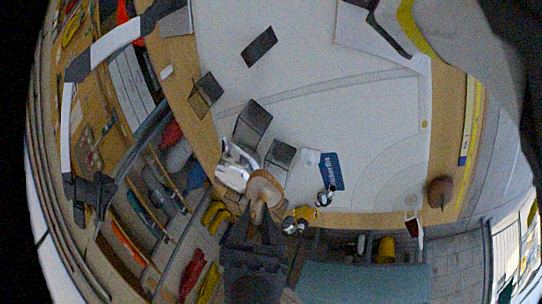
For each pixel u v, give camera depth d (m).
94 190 0.240
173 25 0.463
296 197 0.715
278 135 0.576
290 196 0.725
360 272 1.407
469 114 0.299
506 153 0.755
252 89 0.516
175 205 1.722
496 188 0.975
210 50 0.488
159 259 1.676
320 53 0.397
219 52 0.483
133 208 1.365
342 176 0.573
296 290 1.504
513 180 0.742
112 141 1.241
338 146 0.518
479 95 0.263
